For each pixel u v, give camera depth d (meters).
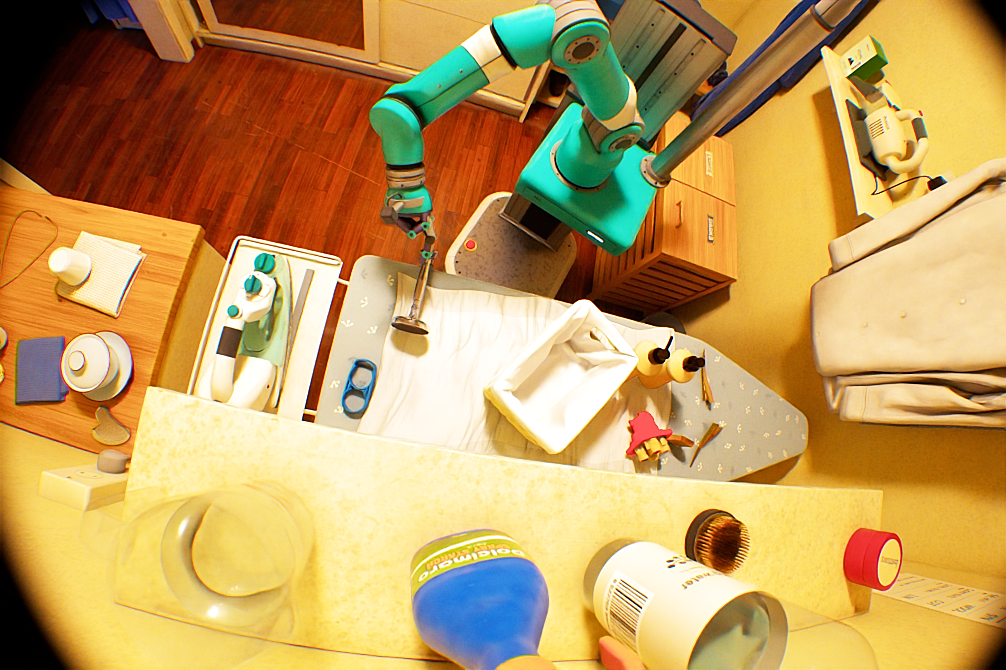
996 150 0.630
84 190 1.269
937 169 0.778
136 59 1.404
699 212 1.373
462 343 0.778
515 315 0.820
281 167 1.558
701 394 0.924
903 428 0.793
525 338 0.817
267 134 1.560
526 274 1.534
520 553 0.244
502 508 0.308
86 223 0.571
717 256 1.360
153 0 1.126
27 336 0.507
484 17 1.406
